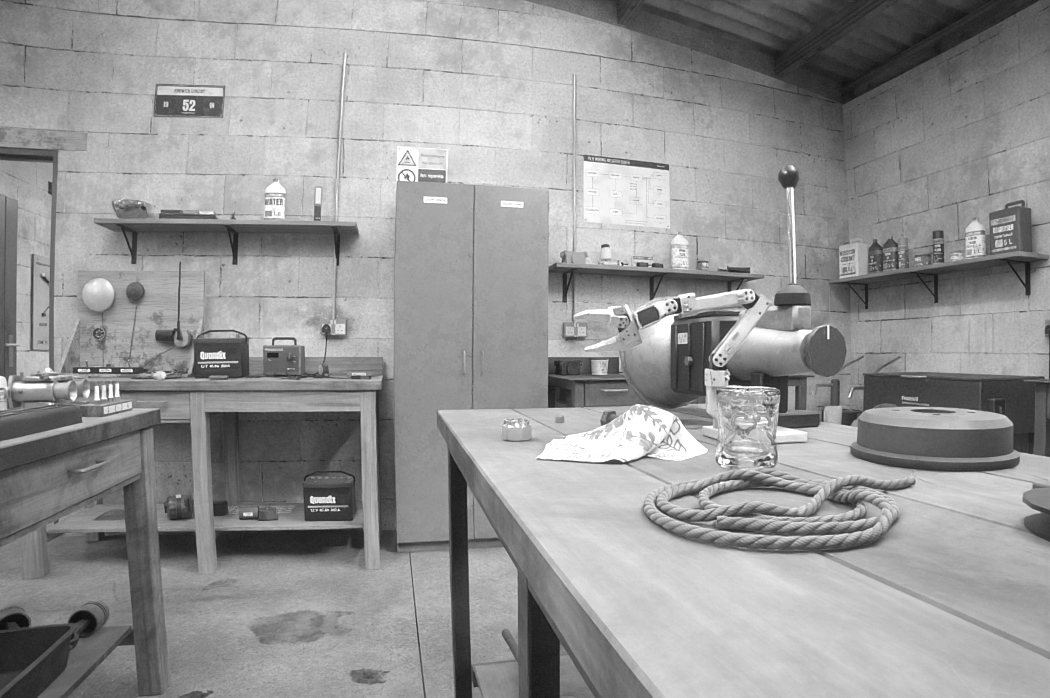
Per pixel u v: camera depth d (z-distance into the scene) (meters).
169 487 3.011
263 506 2.983
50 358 2.837
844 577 0.372
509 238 3.065
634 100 3.740
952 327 3.336
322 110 3.220
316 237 3.227
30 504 1.011
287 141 3.171
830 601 0.335
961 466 0.684
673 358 1.414
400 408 2.924
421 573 2.684
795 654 0.274
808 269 4.113
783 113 4.058
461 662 1.522
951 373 3.116
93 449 1.257
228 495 3.003
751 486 0.639
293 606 2.234
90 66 2.861
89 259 2.882
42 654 1.166
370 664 1.826
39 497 1.040
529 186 3.558
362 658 1.862
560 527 0.508
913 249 3.624
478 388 3.029
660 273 3.601
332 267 3.254
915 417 0.739
